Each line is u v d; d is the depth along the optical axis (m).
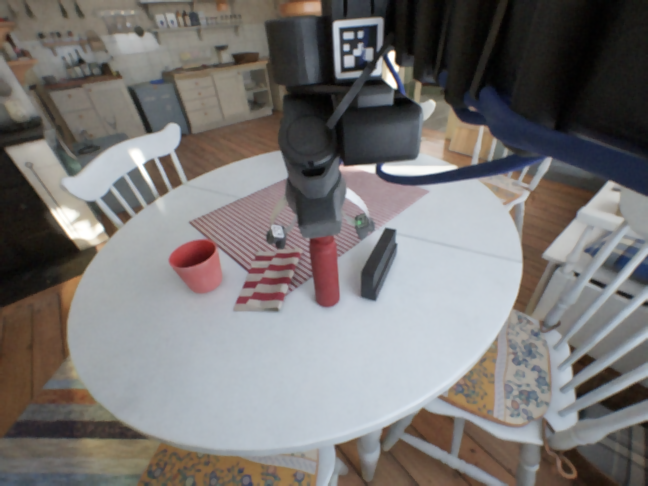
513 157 0.087
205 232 0.902
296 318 0.620
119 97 3.782
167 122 4.161
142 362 0.560
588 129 0.065
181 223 0.958
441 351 0.538
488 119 0.085
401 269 0.718
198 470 0.653
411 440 0.954
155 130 4.108
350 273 0.719
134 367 0.553
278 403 0.483
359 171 1.186
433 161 1.223
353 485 0.980
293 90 0.207
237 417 0.470
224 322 0.624
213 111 4.402
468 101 0.108
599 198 1.438
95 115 3.701
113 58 3.872
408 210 0.931
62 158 2.092
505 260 0.720
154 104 3.974
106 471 1.052
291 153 0.202
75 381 1.338
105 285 0.742
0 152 1.705
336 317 0.615
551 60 0.065
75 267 2.017
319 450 0.687
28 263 2.006
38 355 1.469
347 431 0.445
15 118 2.057
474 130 3.004
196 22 4.176
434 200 0.970
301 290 0.684
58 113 3.765
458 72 0.108
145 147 1.195
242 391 0.503
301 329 0.597
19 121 2.078
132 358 0.569
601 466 0.927
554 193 2.390
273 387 0.505
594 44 0.061
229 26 4.568
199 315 0.644
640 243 1.001
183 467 0.661
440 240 0.799
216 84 4.273
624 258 0.994
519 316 0.923
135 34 3.911
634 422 0.485
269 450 0.438
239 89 4.514
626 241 1.019
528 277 1.675
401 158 0.201
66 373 1.373
